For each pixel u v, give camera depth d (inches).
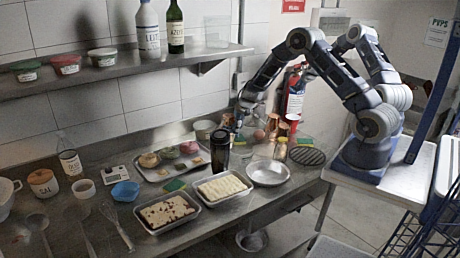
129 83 50.97
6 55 37.09
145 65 39.43
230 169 51.80
